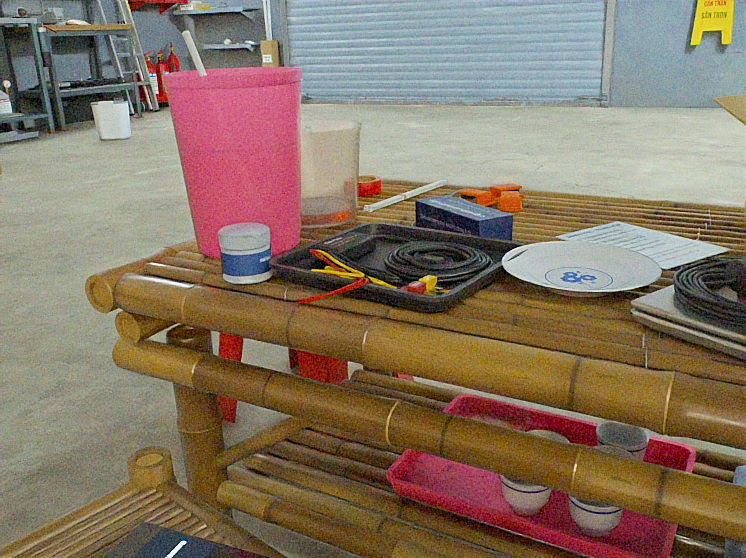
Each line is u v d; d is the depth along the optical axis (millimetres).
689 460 824
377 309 601
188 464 804
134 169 3890
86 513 573
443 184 1046
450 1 6215
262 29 7175
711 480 490
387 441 600
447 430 571
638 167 3445
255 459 904
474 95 6360
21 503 1095
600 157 3738
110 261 2281
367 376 1111
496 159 3790
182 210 2923
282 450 923
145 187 3405
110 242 2497
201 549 513
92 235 2596
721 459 869
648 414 459
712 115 5201
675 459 858
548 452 533
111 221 2787
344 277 629
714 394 444
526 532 740
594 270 649
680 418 448
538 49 6006
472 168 3571
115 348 754
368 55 6698
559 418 924
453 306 595
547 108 6018
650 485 496
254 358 1558
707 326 488
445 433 571
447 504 782
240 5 7200
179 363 711
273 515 773
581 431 912
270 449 930
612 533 742
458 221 757
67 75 6311
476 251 685
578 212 888
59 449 1237
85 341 1679
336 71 6881
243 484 859
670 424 452
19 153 4613
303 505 817
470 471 855
